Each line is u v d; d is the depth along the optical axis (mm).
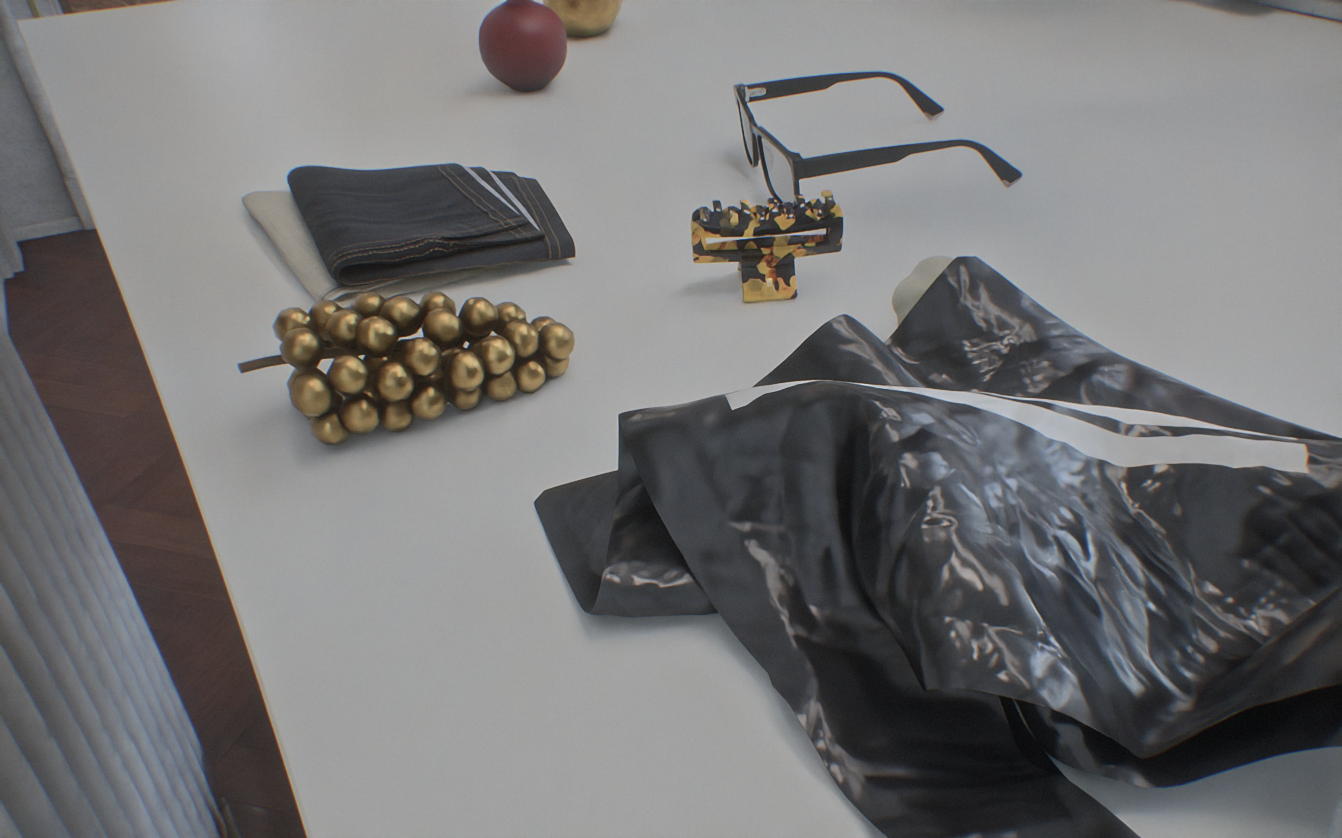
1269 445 413
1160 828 336
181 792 1034
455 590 430
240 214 722
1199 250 617
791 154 654
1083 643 356
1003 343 521
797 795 349
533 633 410
